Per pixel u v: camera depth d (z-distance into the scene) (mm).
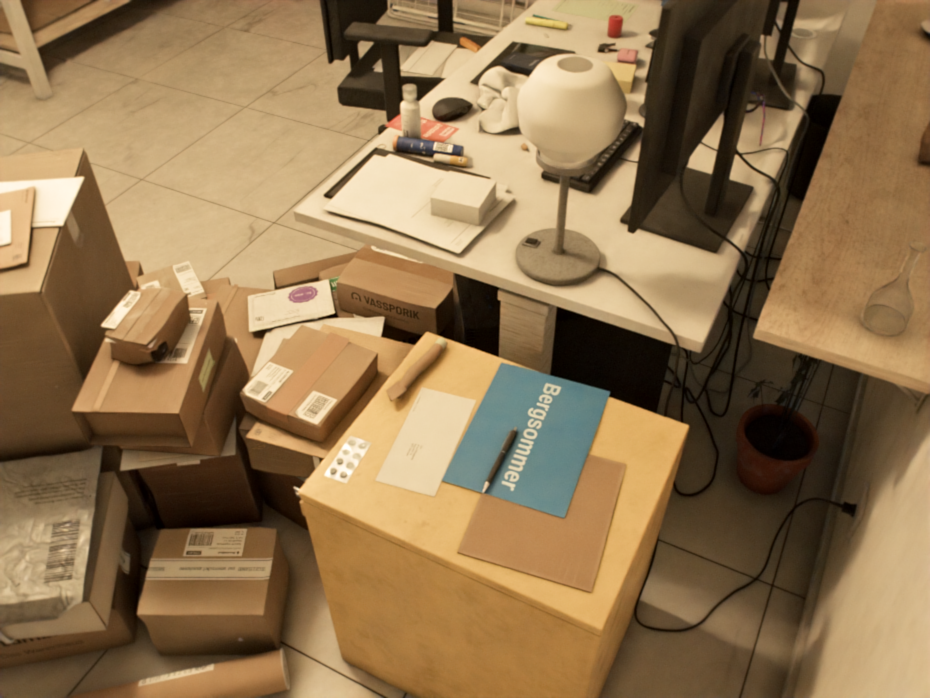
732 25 1285
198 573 1626
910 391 1354
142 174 2991
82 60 3685
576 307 1394
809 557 1849
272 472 1728
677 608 1762
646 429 1367
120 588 1652
